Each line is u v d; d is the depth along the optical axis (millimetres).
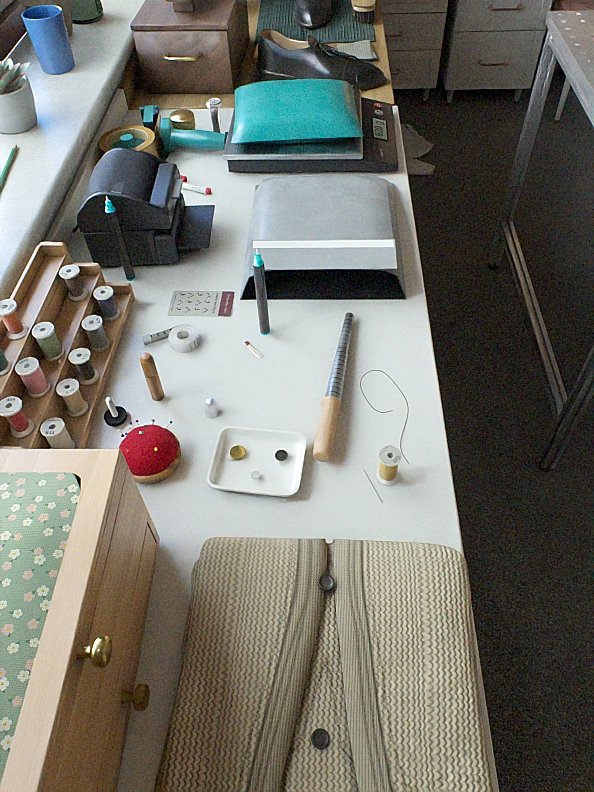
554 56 1750
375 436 764
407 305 913
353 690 542
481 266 2354
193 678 555
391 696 540
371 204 985
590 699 1385
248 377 833
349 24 1591
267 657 553
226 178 1150
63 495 517
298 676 544
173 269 985
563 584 1554
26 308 808
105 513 508
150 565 641
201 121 1294
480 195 2656
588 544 1621
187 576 656
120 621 543
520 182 2054
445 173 2775
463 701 533
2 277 819
